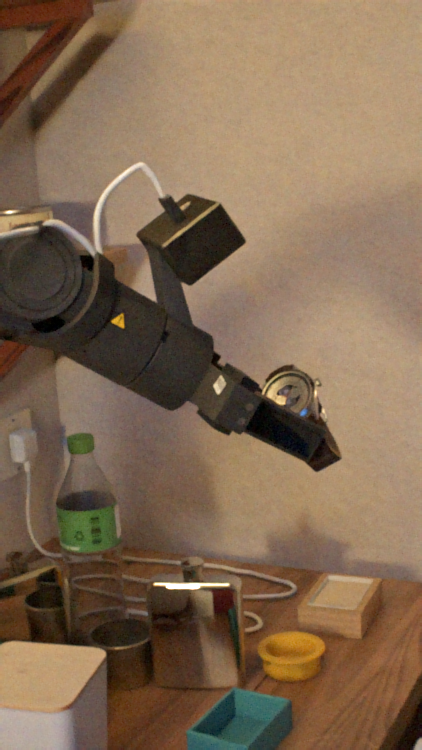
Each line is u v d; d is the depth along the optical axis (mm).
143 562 1375
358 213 1248
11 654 856
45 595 1080
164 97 1325
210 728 938
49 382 1476
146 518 1476
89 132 1383
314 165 1259
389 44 1187
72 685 799
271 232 1302
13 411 1401
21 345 1282
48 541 1475
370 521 1327
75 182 1409
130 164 1366
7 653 858
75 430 1496
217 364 716
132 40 1327
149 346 642
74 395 1484
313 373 1318
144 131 1347
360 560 1345
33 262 606
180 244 629
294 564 1388
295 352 1322
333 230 1266
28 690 794
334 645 1115
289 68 1245
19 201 1397
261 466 1378
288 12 1230
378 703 989
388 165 1219
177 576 1033
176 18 1294
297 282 1301
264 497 1386
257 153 1287
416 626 1144
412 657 1074
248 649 1119
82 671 821
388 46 1188
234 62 1274
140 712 1002
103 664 841
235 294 1341
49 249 611
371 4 1185
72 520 1085
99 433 1479
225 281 1343
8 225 1191
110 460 1481
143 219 1376
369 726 950
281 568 1331
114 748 940
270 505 1385
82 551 1089
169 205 639
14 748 787
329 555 1363
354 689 1019
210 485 1418
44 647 866
